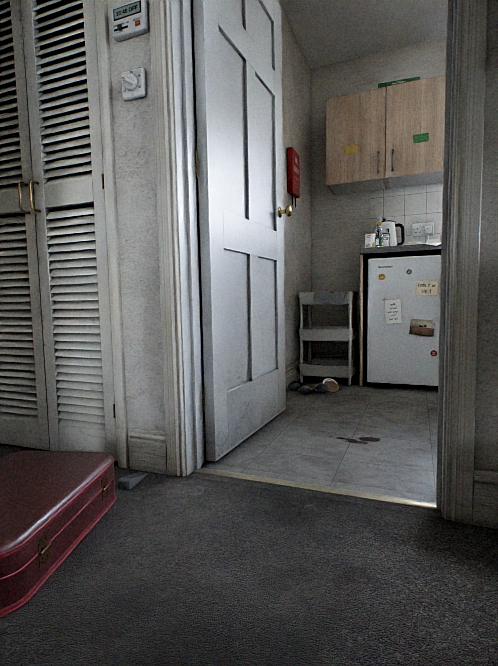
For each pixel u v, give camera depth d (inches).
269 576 34.71
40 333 62.65
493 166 39.11
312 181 131.79
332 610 30.82
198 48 54.30
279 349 82.29
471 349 40.49
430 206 119.57
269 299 78.31
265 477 53.76
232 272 63.78
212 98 56.07
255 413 71.73
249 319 69.49
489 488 41.01
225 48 60.39
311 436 69.90
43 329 62.35
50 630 29.49
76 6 62.98
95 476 43.35
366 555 37.31
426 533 40.62
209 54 55.14
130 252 55.24
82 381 61.40
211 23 55.48
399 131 110.08
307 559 36.88
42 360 62.99
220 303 59.21
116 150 54.64
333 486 51.11
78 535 39.82
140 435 56.46
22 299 63.63
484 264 40.08
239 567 35.95
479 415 41.40
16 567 31.24
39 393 63.83
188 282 54.48
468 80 38.68
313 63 126.23
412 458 59.57
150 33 50.51
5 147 62.74
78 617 30.64
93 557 37.79
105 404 59.18
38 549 33.54
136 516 44.84
